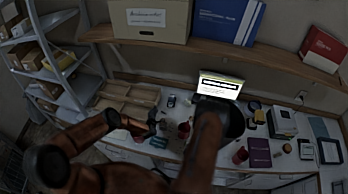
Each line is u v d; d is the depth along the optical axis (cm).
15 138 130.3
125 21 63.0
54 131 171.0
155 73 118.8
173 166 118.1
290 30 70.9
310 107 114.0
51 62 62.6
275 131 93.4
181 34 65.1
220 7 61.4
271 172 82.0
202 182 23.5
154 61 109.5
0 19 66.4
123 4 56.1
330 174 76.3
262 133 101.9
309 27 65.0
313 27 61.2
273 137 97.9
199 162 26.4
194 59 102.4
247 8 58.9
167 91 122.1
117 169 39.0
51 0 70.3
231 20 65.3
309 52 67.9
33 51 80.1
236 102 118.8
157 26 63.5
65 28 92.5
